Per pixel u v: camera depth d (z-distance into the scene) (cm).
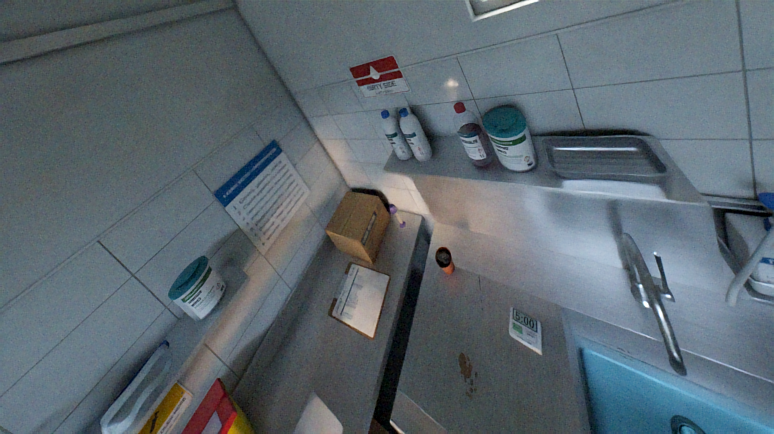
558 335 74.2
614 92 60.3
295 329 110.2
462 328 85.3
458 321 87.5
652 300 51.9
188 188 97.5
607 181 55.3
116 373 72.9
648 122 59.5
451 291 96.4
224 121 114.3
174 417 79.3
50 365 65.0
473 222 110.4
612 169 57.0
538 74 67.6
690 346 62.7
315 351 99.1
